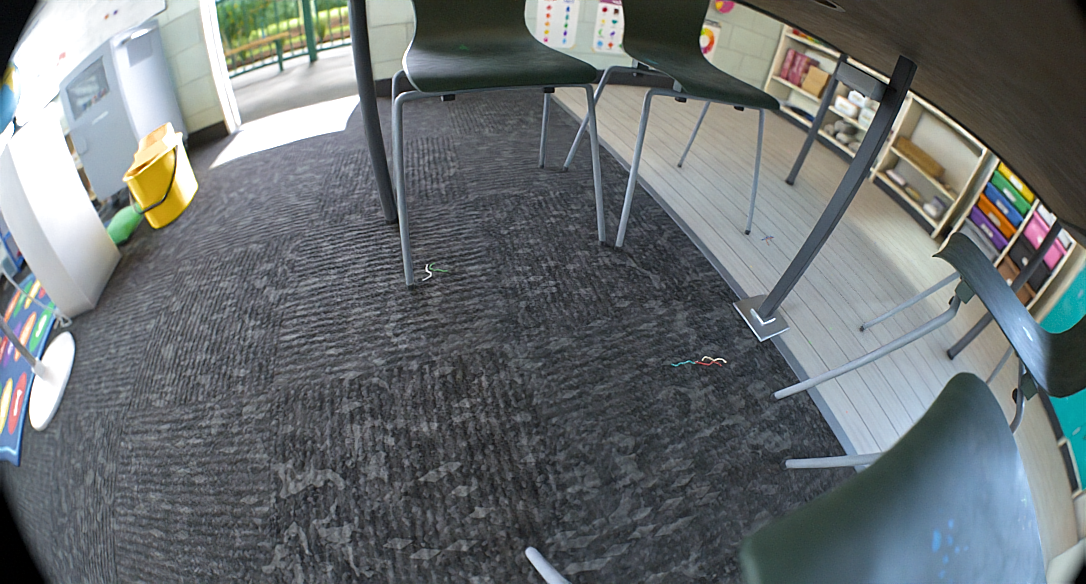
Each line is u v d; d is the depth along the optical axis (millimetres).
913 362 700
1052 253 513
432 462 484
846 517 111
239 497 361
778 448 539
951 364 702
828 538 103
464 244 834
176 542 250
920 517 99
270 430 458
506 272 783
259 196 920
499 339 659
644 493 483
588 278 796
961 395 157
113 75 443
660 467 514
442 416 540
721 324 739
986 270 333
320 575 324
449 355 622
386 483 448
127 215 701
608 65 1954
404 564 369
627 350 671
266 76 2366
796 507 457
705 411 590
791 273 650
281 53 2399
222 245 745
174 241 732
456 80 490
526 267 800
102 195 705
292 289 677
